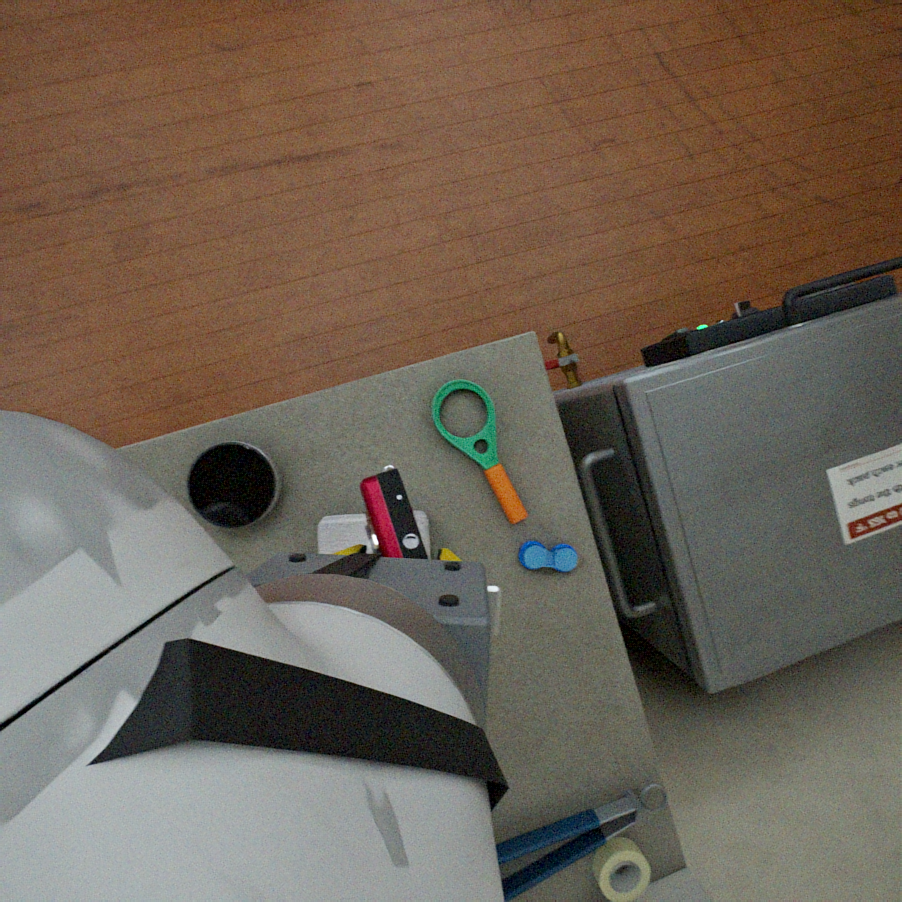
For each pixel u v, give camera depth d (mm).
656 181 1490
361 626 100
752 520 633
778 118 1543
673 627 670
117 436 1294
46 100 1254
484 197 1418
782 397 635
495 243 1425
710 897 540
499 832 528
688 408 617
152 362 1303
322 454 495
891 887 500
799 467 641
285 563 184
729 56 1516
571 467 531
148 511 64
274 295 1343
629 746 547
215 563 69
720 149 1518
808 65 1554
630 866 545
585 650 538
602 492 777
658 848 555
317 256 1357
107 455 68
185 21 1297
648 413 612
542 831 522
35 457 57
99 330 1283
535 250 1442
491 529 520
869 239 1597
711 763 712
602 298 1474
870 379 653
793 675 839
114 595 52
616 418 651
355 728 65
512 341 519
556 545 527
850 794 607
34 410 1265
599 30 1456
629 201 1480
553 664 533
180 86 1298
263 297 1339
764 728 746
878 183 1598
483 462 506
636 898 541
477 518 518
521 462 523
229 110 1317
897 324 657
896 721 690
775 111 1541
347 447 498
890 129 1600
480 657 143
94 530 55
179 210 1304
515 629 526
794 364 637
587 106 1455
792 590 643
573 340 1464
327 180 1356
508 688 526
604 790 544
